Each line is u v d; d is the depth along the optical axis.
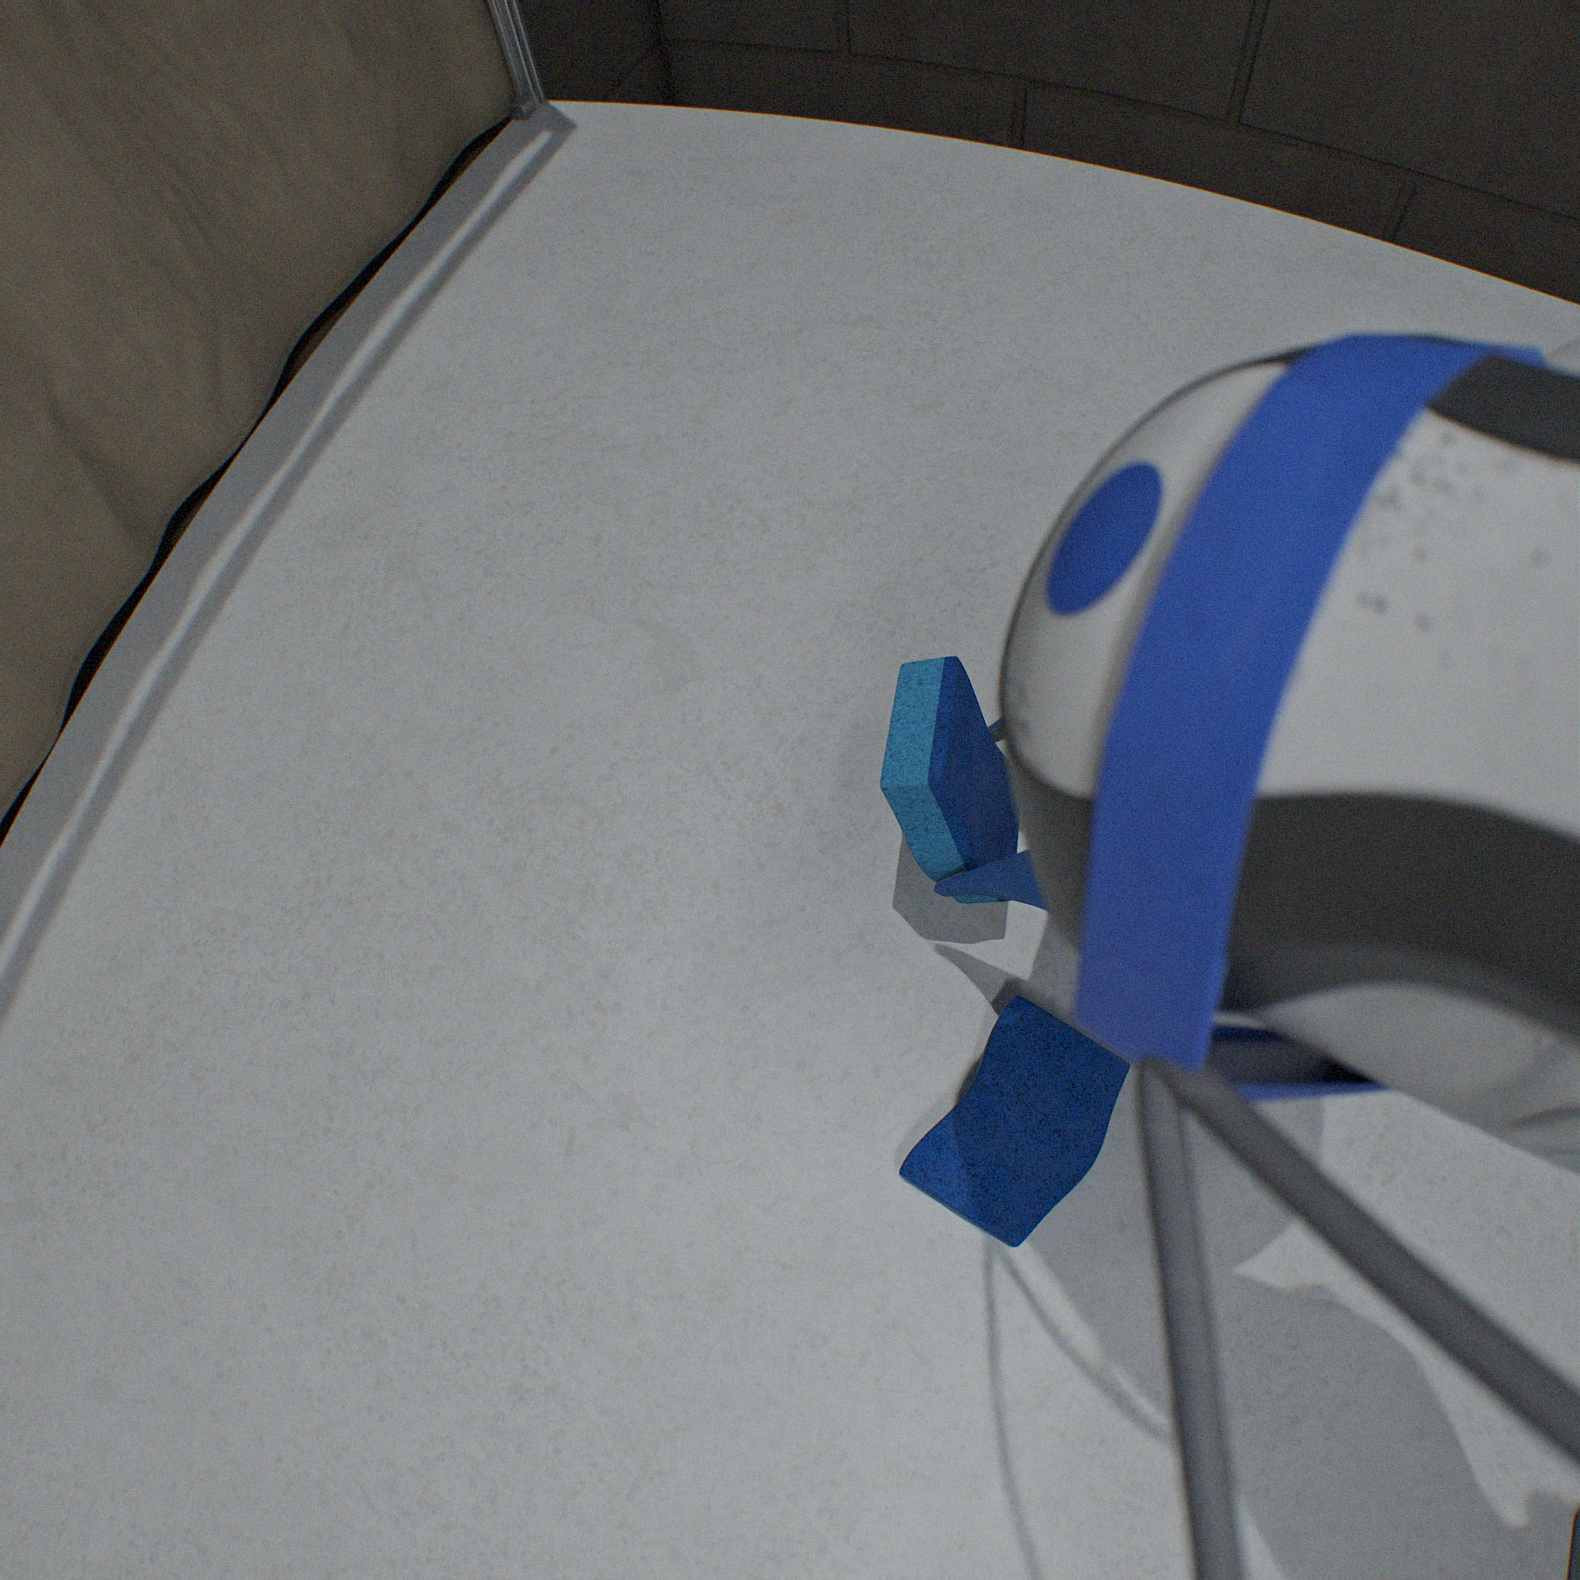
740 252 0.737
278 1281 0.474
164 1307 0.470
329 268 0.746
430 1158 0.495
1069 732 0.127
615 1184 0.484
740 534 0.627
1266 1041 0.166
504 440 0.678
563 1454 0.434
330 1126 0.505
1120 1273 0.447
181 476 0.678
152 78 0.527
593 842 0.556
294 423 0.711
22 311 0.507
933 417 0.653
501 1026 0.520
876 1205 0.471
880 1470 0.421
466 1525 0.421
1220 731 0.104
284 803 0.582
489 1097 0.506
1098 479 0.140
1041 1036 0.469
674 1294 0.462
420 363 0.721
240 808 0.584
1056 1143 0.449
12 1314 0.471
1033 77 1.011
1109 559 0.125
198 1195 0.494
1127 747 0.114
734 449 0.655
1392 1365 0.413
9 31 0.430
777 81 1.128
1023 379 0.662
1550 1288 0.415
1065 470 0.628
